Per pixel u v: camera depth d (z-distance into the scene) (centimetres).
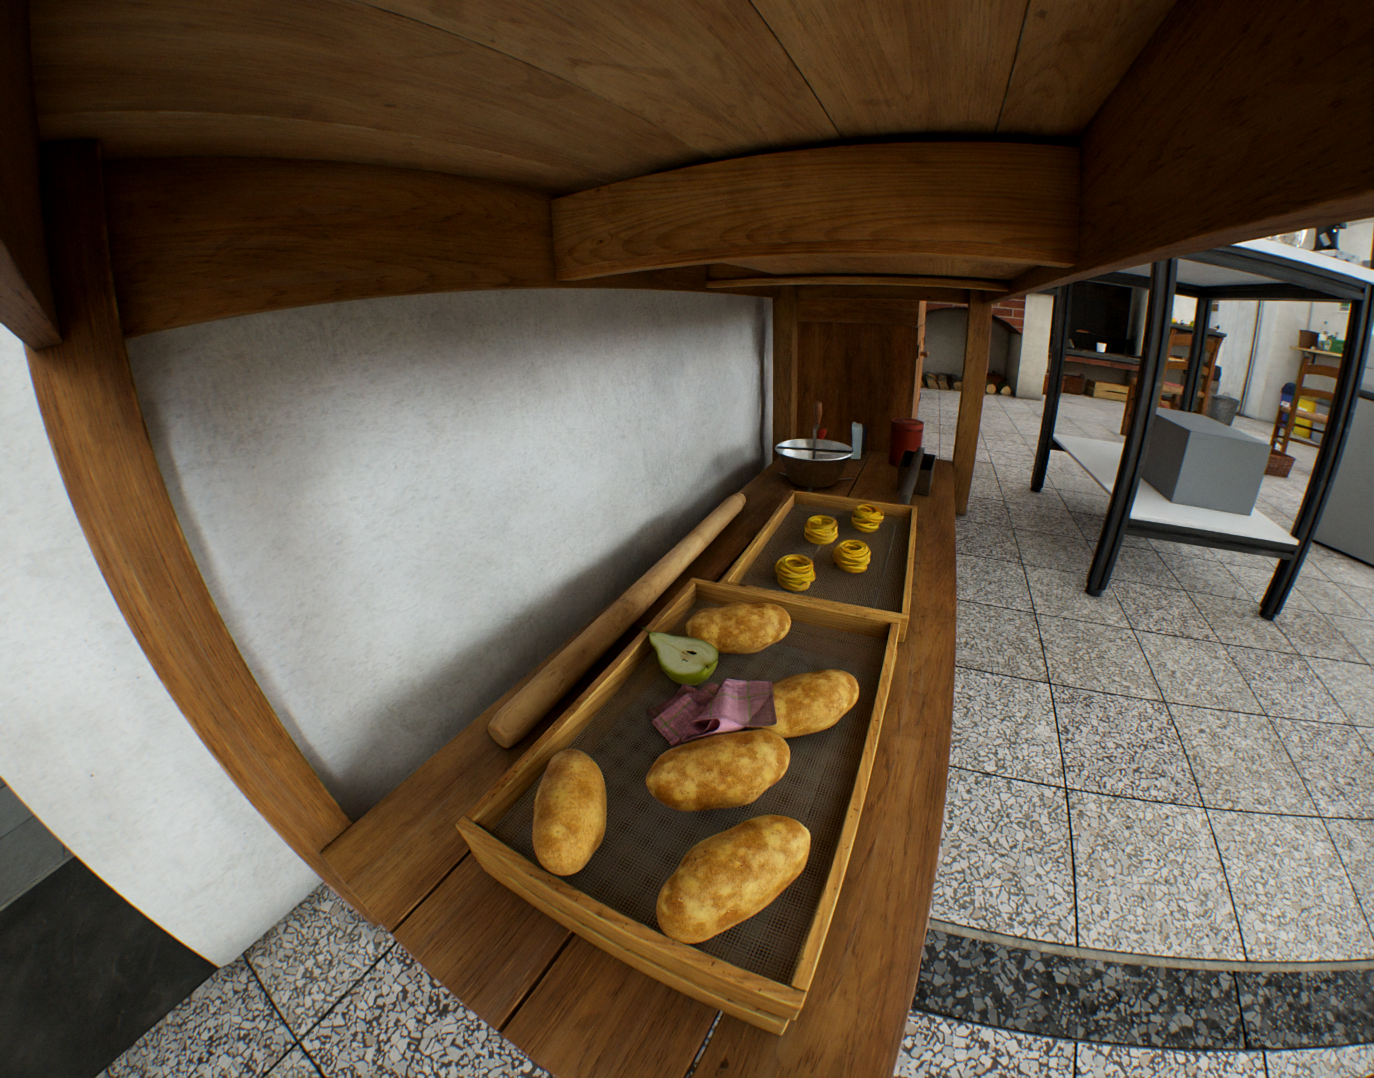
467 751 49.7
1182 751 54.8
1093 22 15.2
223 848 32.7
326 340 42.1
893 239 42.6
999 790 57.4
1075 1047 25.1
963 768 62.3
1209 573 101.2
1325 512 102.4
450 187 43.7
